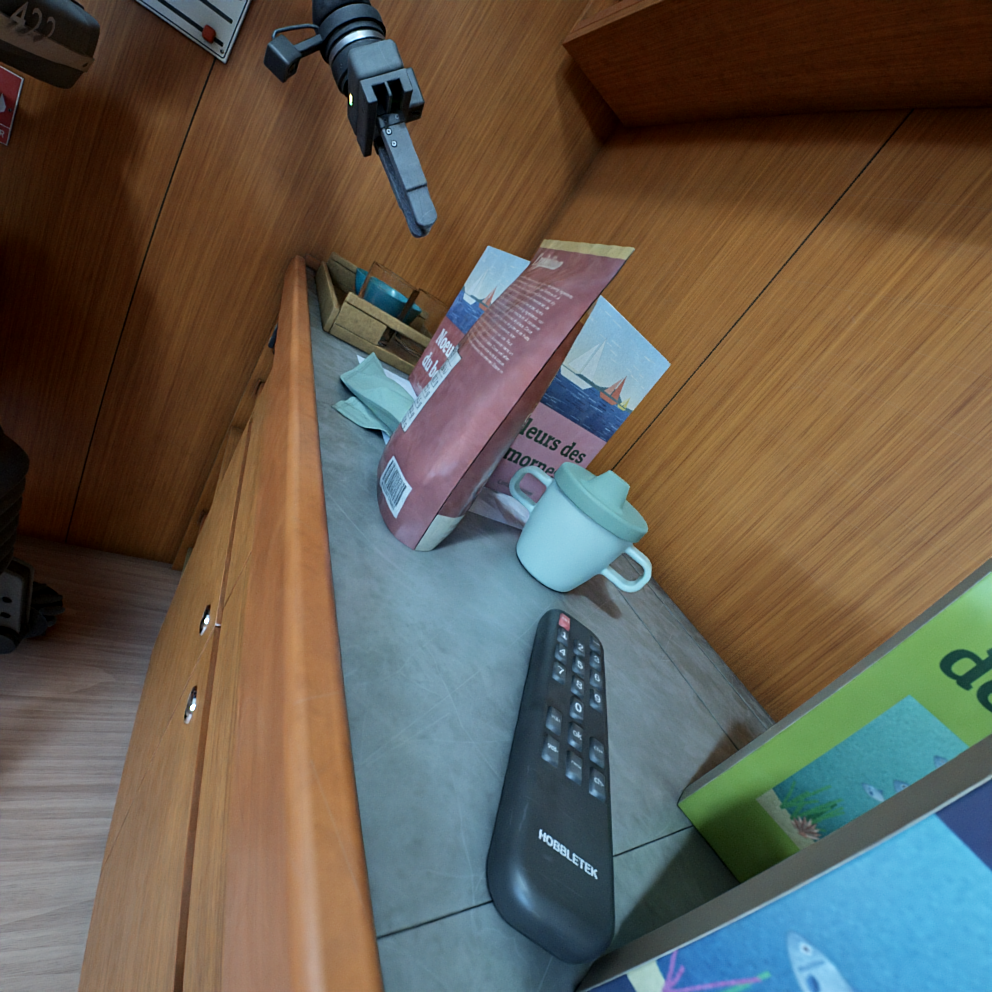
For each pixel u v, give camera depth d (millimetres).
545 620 263
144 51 599
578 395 399
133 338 824
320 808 104
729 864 198
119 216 708
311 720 121
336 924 87
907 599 341
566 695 208
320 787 108
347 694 159
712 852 202
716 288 577
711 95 624
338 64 387
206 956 168
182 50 614
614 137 883
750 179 584
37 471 899
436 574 257
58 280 727
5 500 518
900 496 364
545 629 252
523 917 120
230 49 629
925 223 403
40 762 690
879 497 375
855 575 373
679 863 185
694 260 621
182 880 226
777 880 99
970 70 362
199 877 203
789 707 381
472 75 761
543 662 222
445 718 176
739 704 369
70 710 774
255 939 95
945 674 160
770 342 497
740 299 544
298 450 233
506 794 154
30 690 758
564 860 136
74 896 594
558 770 166
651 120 778
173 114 656
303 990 77
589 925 123
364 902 94
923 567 338
